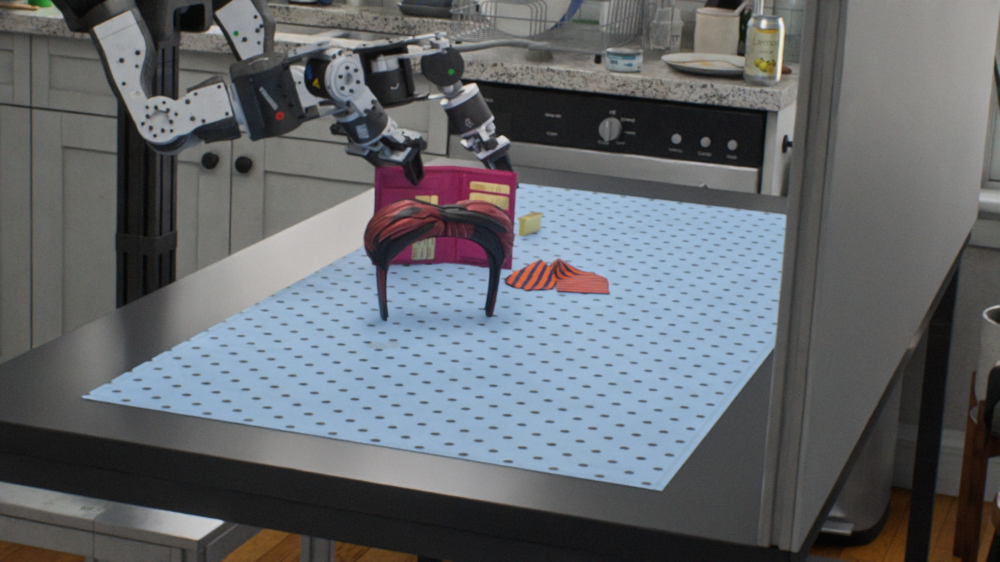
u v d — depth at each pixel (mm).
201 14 2824
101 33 2567
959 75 2666
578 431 2092
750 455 2049
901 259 2289
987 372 3810
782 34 3715
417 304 2542
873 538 4107
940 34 2385
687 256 2869
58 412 2066
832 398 1889
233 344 2331
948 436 4374
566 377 2273
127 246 2818
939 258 2716
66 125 4221
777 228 3077
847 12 1687
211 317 2438
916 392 4384
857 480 4042
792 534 1798
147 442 1992
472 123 2884
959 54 2631
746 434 2113
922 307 2581
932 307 2772
